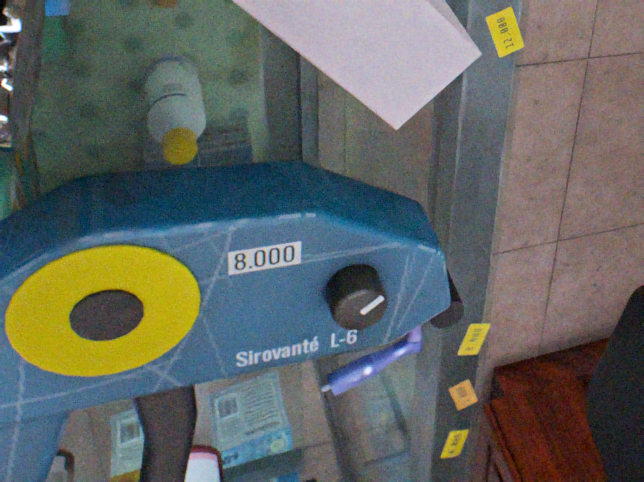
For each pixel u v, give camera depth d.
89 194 0.309
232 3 0.820
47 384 0.314
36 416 0.319
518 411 1.859
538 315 1.926
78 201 0.306
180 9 0.802
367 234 0.341
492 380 1.968
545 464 1.756
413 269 0.361
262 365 0.353
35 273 0.288
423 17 0.266
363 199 0.358
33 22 0.262
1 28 0.239
